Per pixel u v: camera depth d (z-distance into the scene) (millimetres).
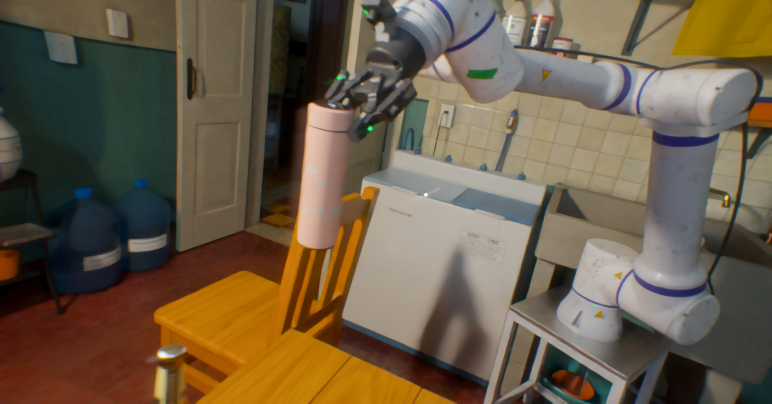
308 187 577
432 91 2341
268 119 4557
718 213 1956
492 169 2301
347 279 1428
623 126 2019
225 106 2659
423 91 2363
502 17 2126
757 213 1912
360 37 1919
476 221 1780
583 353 1338
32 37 2002
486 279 1819
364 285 2080
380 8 554
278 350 842
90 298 2147
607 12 1954
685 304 1177
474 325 1888
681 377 1806
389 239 1967
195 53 2386
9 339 1876
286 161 5042
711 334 1519
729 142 1890
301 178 4495
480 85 714
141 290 2257
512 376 1896
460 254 1841
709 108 916
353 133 556
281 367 800
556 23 2039
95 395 1640
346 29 4106
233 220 2992
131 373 1742
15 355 1801
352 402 748
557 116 2119
